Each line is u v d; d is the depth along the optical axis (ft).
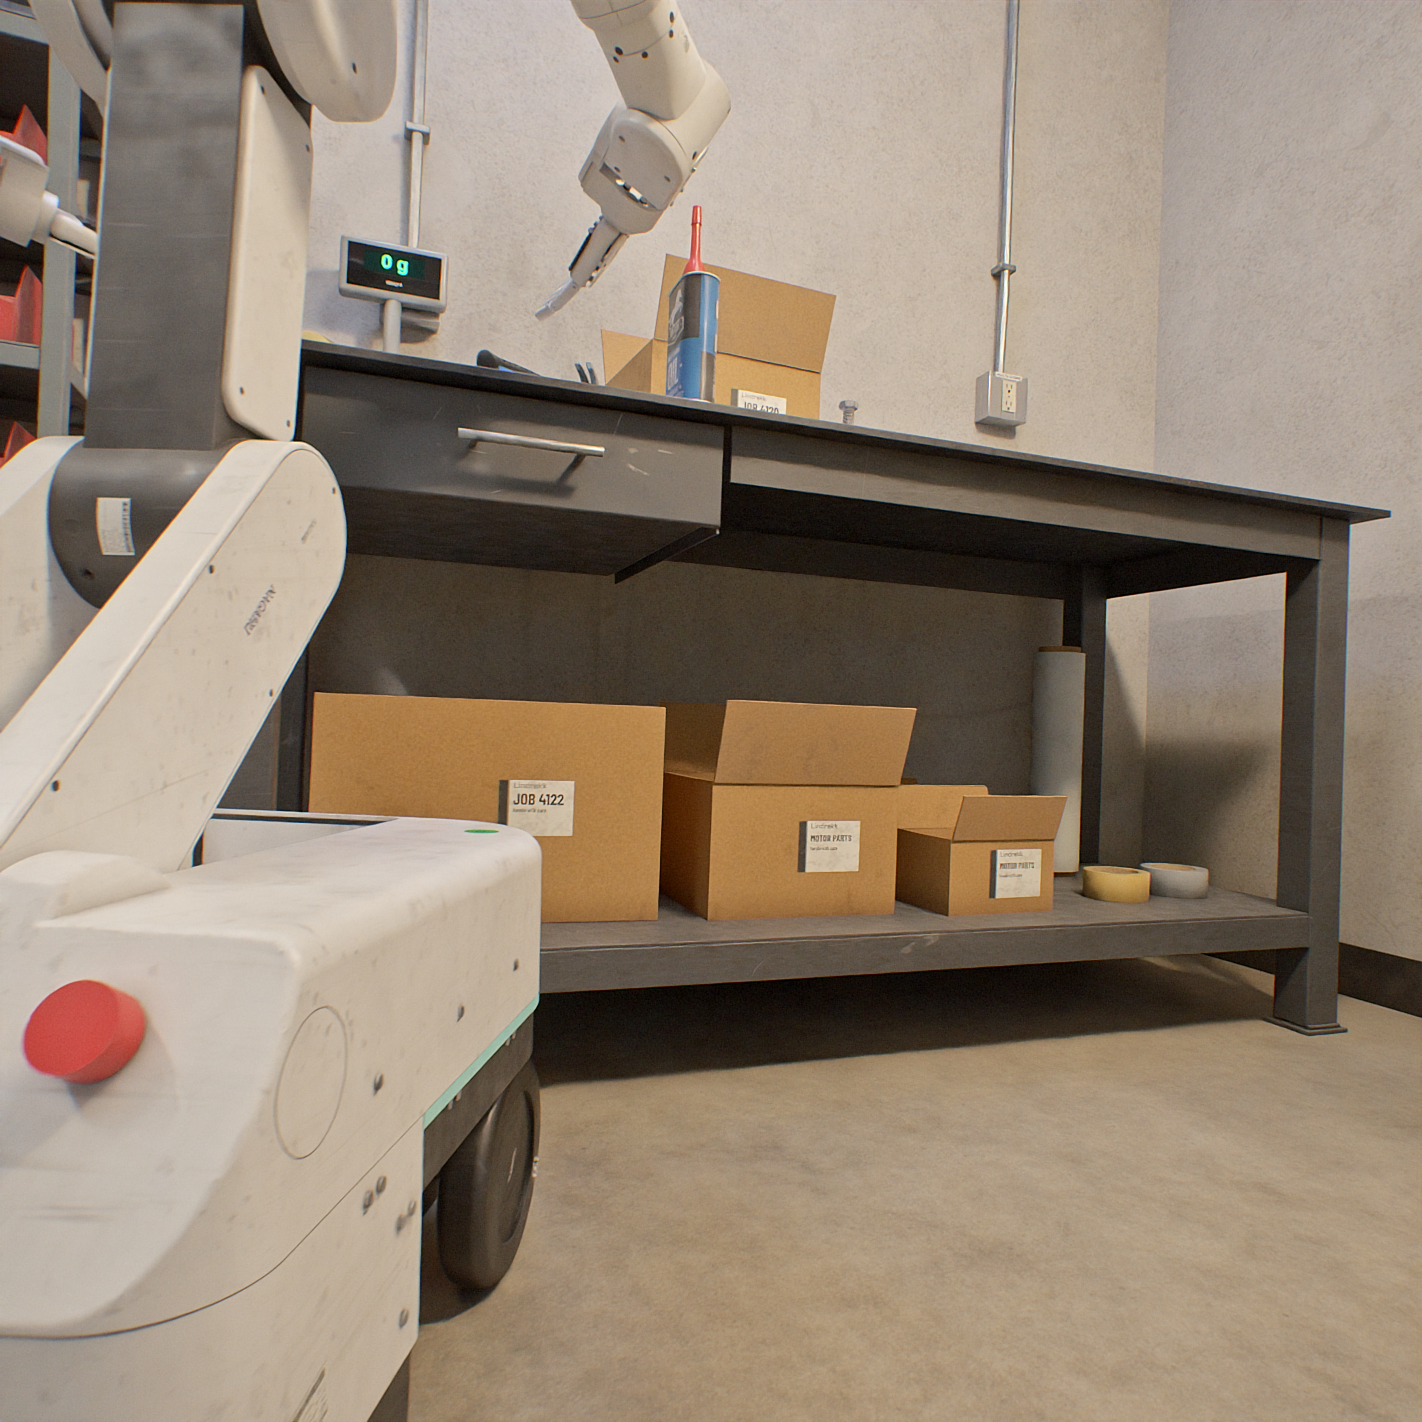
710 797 4.670
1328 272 6.641
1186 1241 3.129
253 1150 1.342
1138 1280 2.893
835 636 7.038
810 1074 4.510
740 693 6.784
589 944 4.053
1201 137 7.726
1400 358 6.151
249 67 2.423
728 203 6.763
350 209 5.916
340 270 5.610
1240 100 7.394
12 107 5.129
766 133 6.864
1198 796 7.480
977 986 6.191
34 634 2.266
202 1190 1.294
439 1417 2.227
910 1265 2.925
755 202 6.833
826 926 4.606
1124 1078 4.605
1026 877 5.154
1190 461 7.688
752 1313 2.657
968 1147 3.774
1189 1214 3.307
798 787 4.799
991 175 7.513
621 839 4.545
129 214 2.382
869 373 7.141
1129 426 7.970
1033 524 6.014
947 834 5.534
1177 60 8.001
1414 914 5.923
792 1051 4.822
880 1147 3.746
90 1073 1.328
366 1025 1.661
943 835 5.523
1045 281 7.685
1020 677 7.591
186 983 1.431
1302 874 5.488
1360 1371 2.531
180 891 1.753
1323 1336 2.668
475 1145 2.558
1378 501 6.240
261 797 3.600
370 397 3.723
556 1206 3.199
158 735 1.920
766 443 4.302
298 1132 1.436
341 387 3.687
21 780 1.624
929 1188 3.423
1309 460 6.710
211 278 2.360
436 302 5.786
